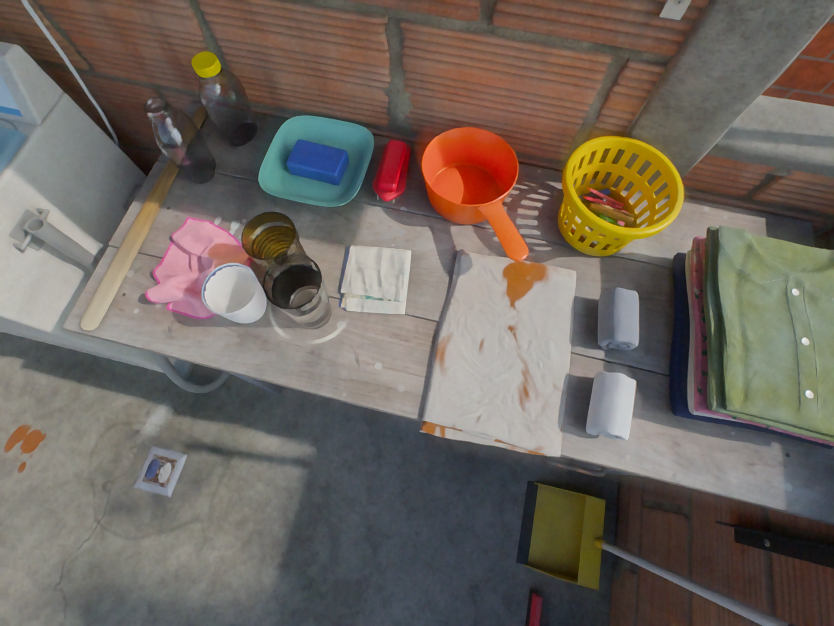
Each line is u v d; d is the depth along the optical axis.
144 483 1.298
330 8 0.579
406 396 0.610
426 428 0.590
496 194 0.729
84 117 0.837
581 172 0.670
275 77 0.714
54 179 0.806
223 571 1.218
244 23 0.630
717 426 0.595
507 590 1.204
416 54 0.609
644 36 0.513
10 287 0.772
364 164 0.721
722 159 0.650
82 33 0.731
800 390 0.505
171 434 1.355
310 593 1.199
